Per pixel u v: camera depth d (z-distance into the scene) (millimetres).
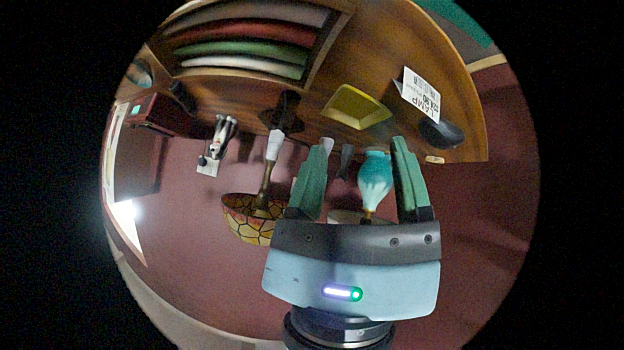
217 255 407
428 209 53
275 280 51
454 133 107
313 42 62
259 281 467
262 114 249
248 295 441
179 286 259
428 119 127
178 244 324
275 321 478
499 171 140
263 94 183
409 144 247
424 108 88
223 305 375
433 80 71
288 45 70
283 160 502
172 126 175
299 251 59
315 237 61
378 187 299
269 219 202
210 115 274
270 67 94
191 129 360
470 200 293
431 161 247
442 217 431
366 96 130
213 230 409
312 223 67
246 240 206
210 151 266
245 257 453
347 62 98
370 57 82
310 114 241
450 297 174
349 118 209
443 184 467
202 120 314
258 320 440
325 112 198
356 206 606
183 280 291
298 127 287
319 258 54
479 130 78
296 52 76
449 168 439
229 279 416
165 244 279
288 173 509
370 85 125
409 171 73
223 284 400
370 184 306
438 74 60
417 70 72
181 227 344
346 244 54
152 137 209
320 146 123
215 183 417
